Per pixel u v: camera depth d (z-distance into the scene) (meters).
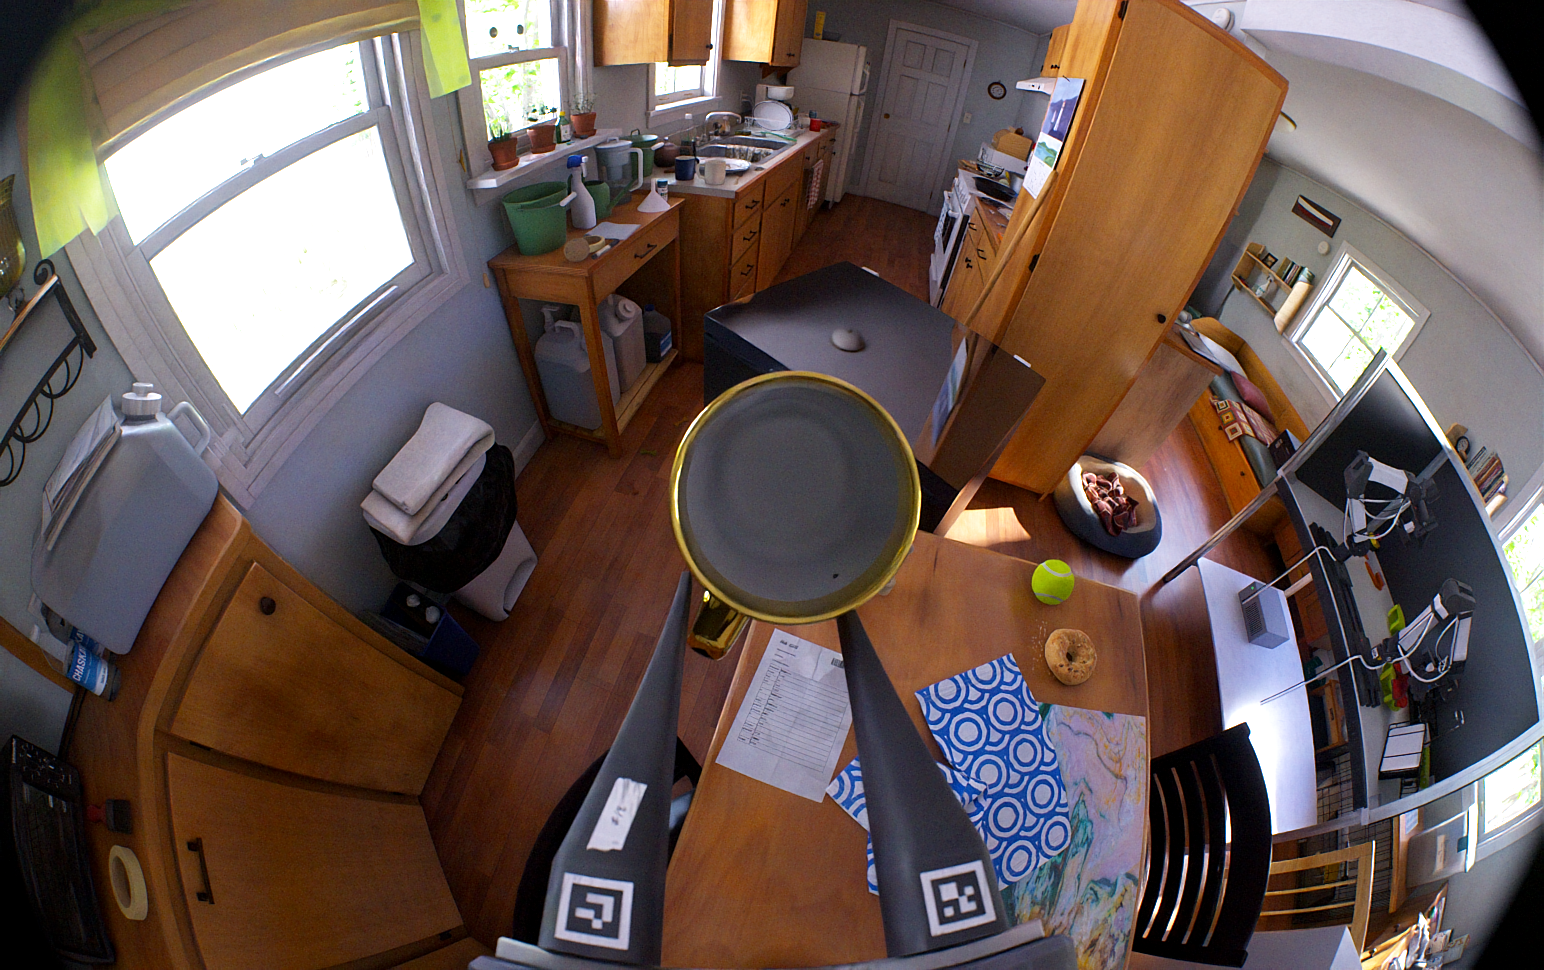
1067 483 1.825
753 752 0.458
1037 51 2.549
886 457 0.168
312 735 0.551
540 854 0.321
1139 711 0.490
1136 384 1.692
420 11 0.465
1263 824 0.309
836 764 0.456
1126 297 1.098
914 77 3.237
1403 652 0.373
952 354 1.057
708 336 1.093
